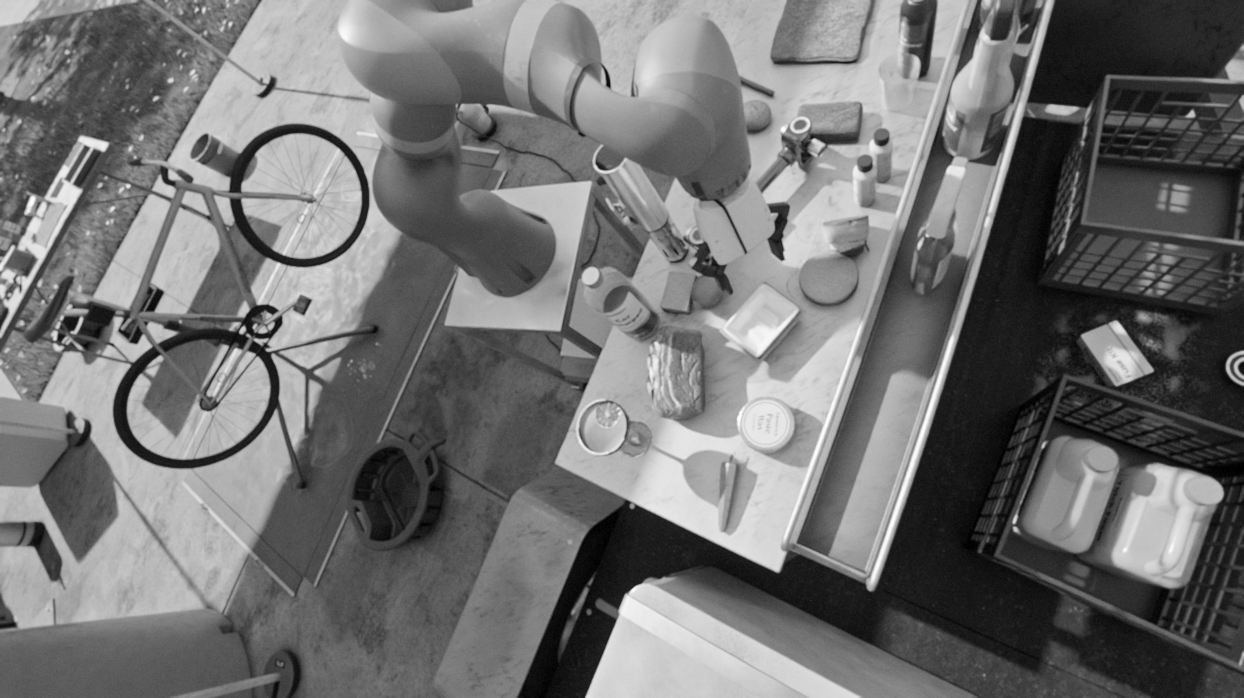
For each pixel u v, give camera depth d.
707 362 1.012
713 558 1.262
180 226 4.000
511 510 1.346
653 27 2.587
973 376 1.157
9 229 3.199
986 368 1.152
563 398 2.160
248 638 2.463
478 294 1.405
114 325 3.984
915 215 0.902
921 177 0.879
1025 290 1.164
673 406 0.929
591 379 1.099
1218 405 0.969
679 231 1.047
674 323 1.063
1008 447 1.061
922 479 1.139
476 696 1.235
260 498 2.705
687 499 0.950
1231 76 1.550
